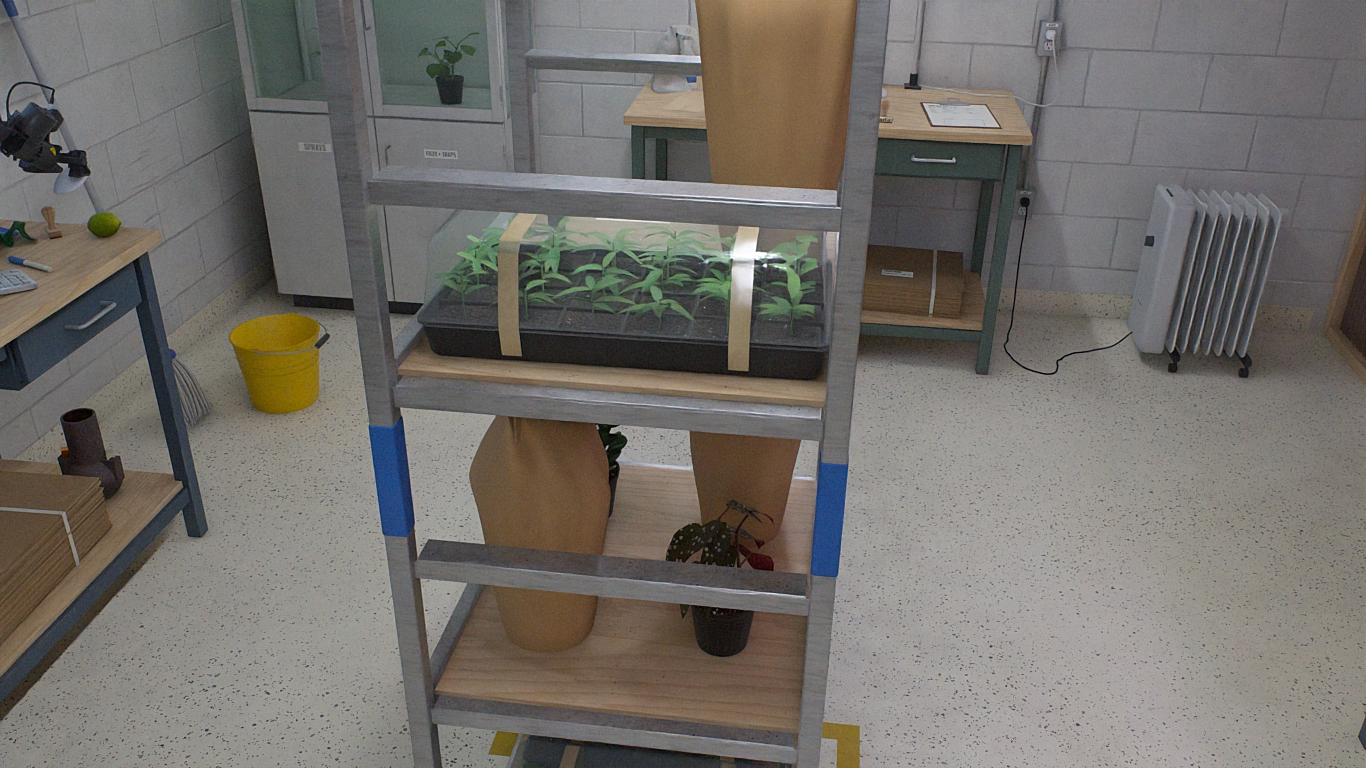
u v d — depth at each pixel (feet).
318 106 13.116
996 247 12.520
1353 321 14.075
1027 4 13.103
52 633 8.303
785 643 5.561
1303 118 13.274
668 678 5.333
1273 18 12.829
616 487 6.760
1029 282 14.624
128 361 12.382
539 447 4.849
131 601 9.412
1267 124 13.357
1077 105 13.543
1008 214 12.334
